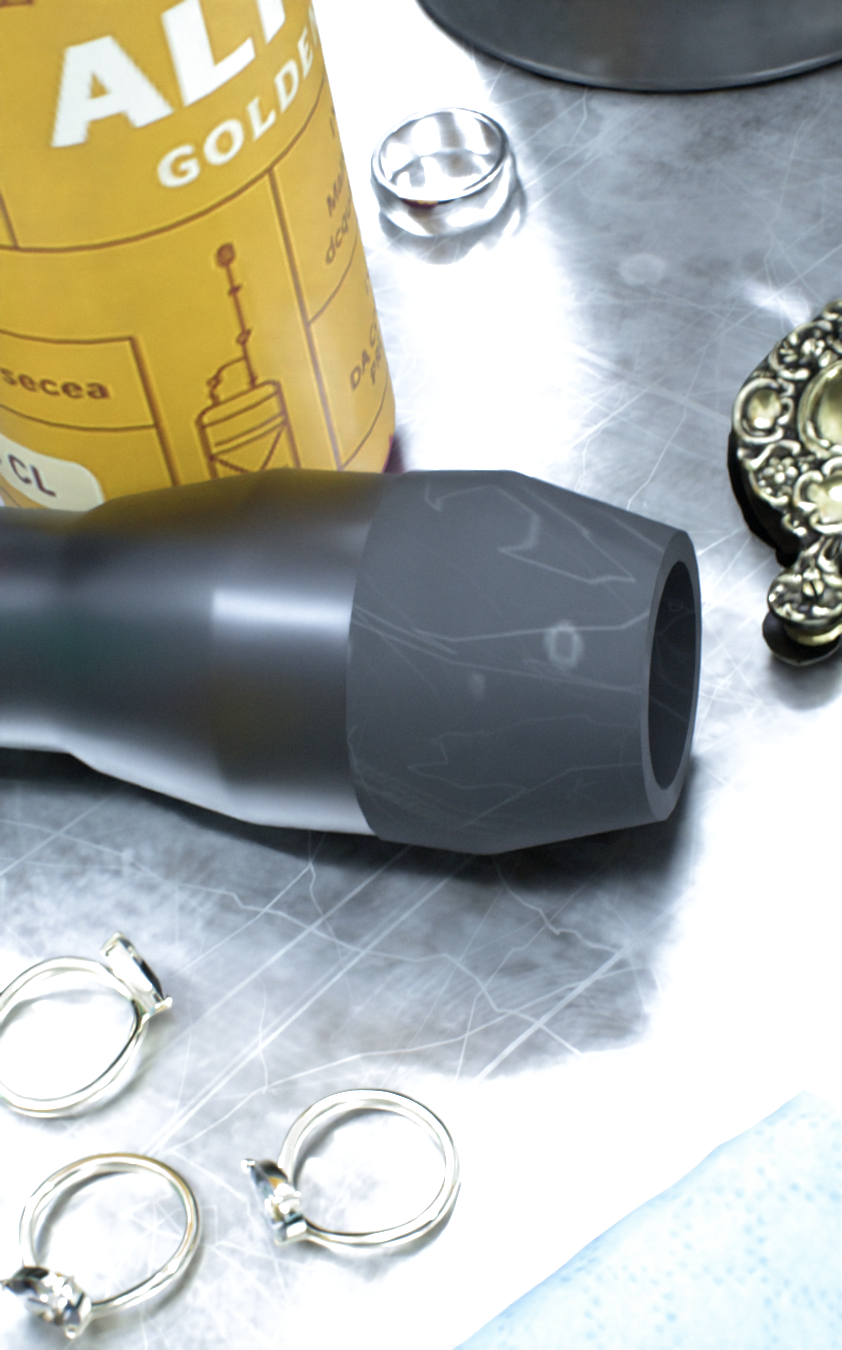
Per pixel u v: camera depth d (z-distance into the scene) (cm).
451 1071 32.3
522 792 31.7
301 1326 30.6
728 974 32.6
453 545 31.6
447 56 43.7
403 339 39.9
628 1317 28.8
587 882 33.7
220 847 34.8
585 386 38.8
